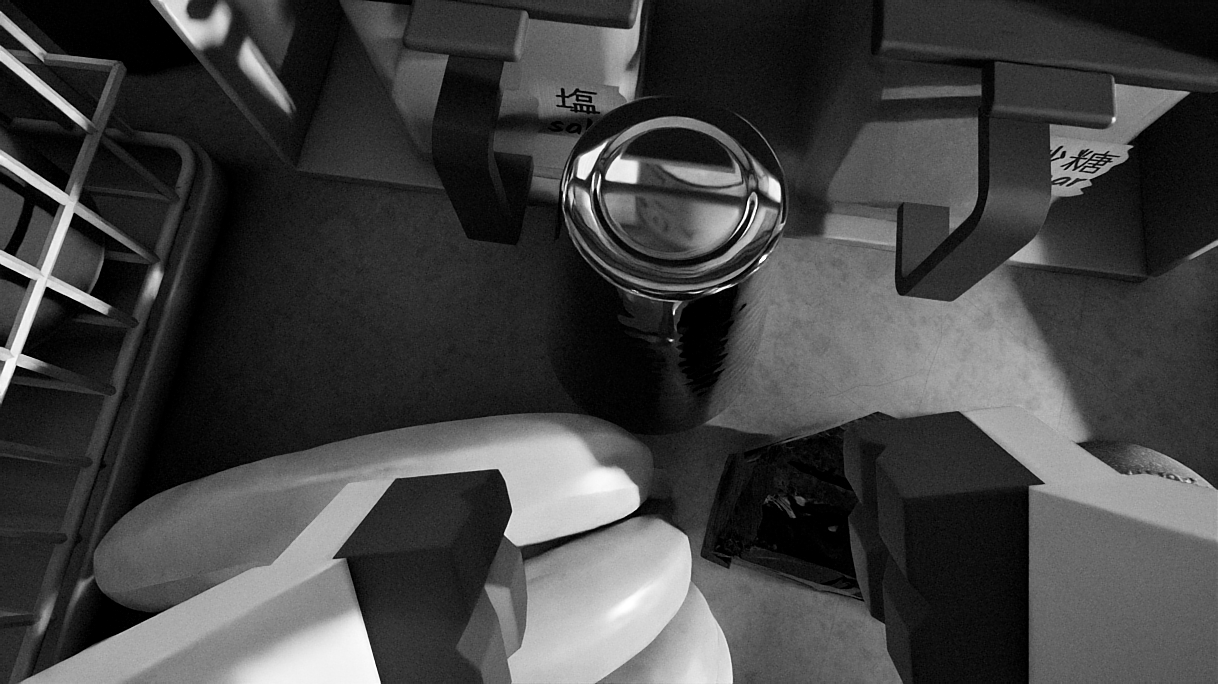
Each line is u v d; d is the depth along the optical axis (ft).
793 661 0.764
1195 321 0.865
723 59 0.962
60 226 0.682
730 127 0.560
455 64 0.658
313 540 0.187
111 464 0.825
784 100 0.941
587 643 0.523
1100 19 0.599
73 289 0.707
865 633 0.770
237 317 0.888
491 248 0.909
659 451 0.831
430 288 0.895
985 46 0.593
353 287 0.897
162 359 0.828
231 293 0.898
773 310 0.878
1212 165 0.781
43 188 0.660
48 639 0.771
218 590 0.168
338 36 0.983
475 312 0.885
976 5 0.605
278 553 0.532
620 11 0.611
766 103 0.941
